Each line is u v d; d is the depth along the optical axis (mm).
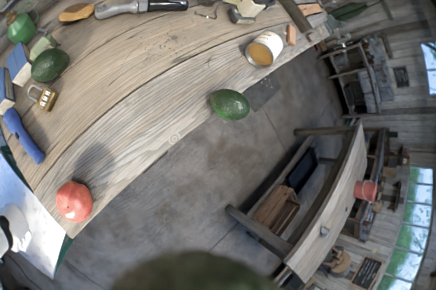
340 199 880
